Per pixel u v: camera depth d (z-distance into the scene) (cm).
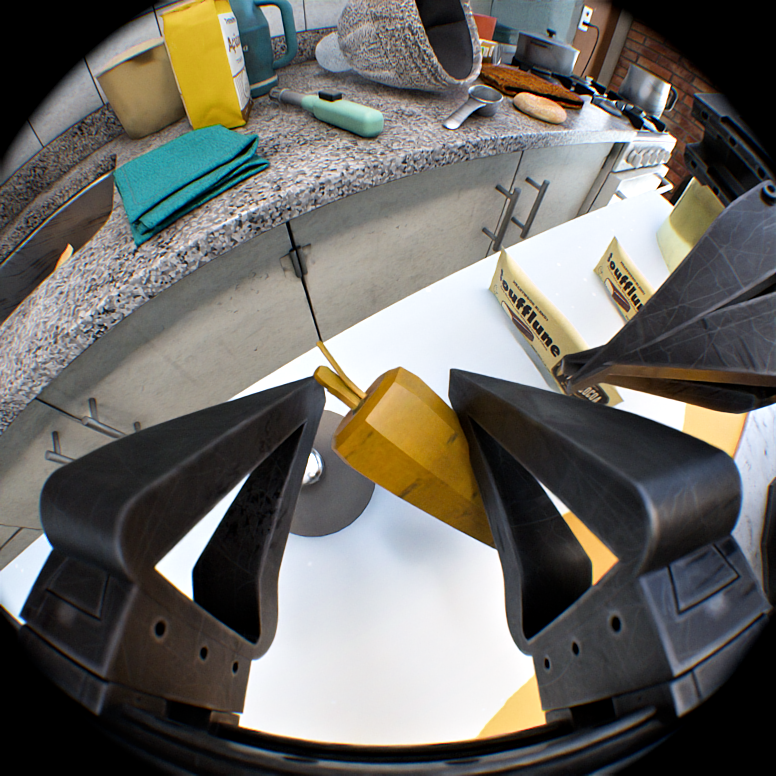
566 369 7.2
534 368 27.2
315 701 16.3
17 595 14.9
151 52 20.4
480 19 40.4
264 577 5.6
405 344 27.7
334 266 39.5
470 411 7.9
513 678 17.0
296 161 25.2
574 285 31.4
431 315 29.0
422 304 29.4
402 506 22.6
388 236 40.5
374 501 22.7
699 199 25.4
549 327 23.5
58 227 34.4
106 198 38.4
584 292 31.1
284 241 31.3
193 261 22.4
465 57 30.9
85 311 18.5
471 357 27.4
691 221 28.0
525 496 6.4
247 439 5.3
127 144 32.9
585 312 30.0
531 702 15.9
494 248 52.3
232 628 5.0
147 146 30.8
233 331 37.4
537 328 24.7
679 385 5.9
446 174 35.8
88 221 38.7
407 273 50.8
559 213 63.7
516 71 43.1
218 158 22.8
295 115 30.6
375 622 19.2
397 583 20.4
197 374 38.9
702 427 25.1
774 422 24.3
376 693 16.8
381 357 27.2
